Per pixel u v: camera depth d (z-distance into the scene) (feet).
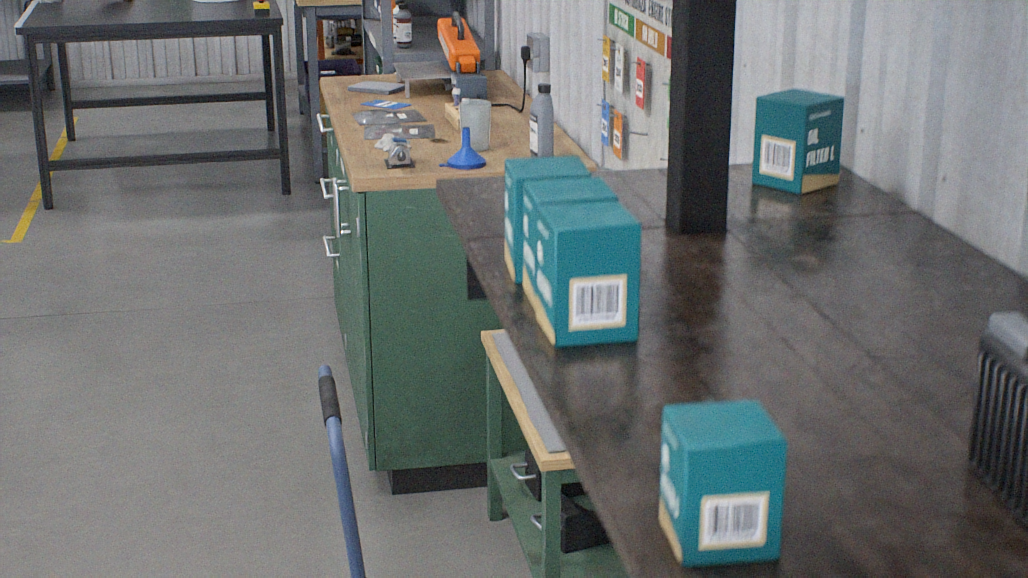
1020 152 5.477
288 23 30.943
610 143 11.481
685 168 5.884
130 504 12.752
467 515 12.529
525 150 12.715
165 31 21.220
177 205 21.886
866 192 6.565
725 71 5.781
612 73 11.273
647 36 10.220
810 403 4.328
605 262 4.703
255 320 17.143
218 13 21.938
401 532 12.249
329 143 15.736
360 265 12.131
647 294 5.263
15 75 28.394
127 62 30.589
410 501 12.780
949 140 6.168
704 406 3.538
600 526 10.780
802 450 4.023
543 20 14.301
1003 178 5.737
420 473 12.871
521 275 5.375
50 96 29.692
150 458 13.626
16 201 22.143
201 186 22.923
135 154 24.949
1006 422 3.624
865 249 5.760
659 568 3.420
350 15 23.344
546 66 13.895
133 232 20.566
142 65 30.666
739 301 5.187
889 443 4.066
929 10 6.129
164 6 22.670
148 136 26.235
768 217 6.193
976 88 5.904
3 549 12.008
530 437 10.033
